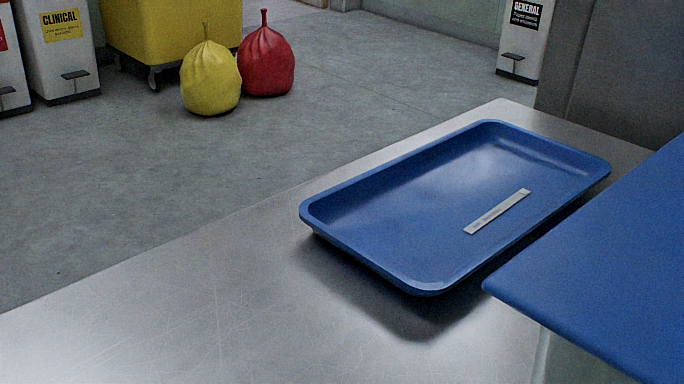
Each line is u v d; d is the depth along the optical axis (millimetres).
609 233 231
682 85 567
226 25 2996
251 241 419
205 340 338
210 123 2675
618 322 188
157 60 2811
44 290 1697
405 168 492
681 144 301
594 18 605
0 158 2332
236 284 380
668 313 193
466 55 3627
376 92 3064
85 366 318
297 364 325
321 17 4224
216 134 2583
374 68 3369
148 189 2179
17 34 2691
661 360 175
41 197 2107
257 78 2852
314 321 354
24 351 326
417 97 3027
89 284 374
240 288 377
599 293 200
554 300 196
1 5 2438
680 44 557
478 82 3242
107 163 2331
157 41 2768
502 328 355
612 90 617
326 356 331
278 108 2844
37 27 2569
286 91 2972
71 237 1914
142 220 2010
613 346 179
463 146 540
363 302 370
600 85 624
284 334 344
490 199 472
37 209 2042
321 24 4075
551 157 528
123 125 2624
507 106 645
